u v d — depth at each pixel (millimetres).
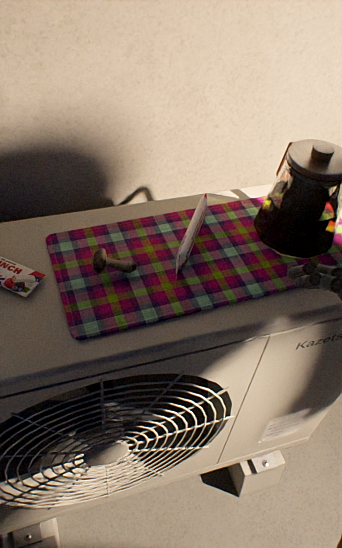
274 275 640
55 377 529
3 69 620
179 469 900
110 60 654
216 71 715
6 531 861
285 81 765
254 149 850
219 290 614
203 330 573
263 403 779
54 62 633
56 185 779
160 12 627
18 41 601
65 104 681
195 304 596
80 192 804
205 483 1062
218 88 737
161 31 646
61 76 650
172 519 1006
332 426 1176
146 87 699
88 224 694
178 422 1008
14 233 671
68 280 610
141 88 698
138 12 619
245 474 983
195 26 655
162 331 568
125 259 643
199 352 587
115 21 618
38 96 660
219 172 865
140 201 859
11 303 584
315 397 834
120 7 608
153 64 677
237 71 725
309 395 817
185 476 943
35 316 572
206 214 720
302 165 583
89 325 563
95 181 796
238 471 1014
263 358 654
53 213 819
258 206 742
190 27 654
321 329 643
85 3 592
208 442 822
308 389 795
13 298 589
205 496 1043
